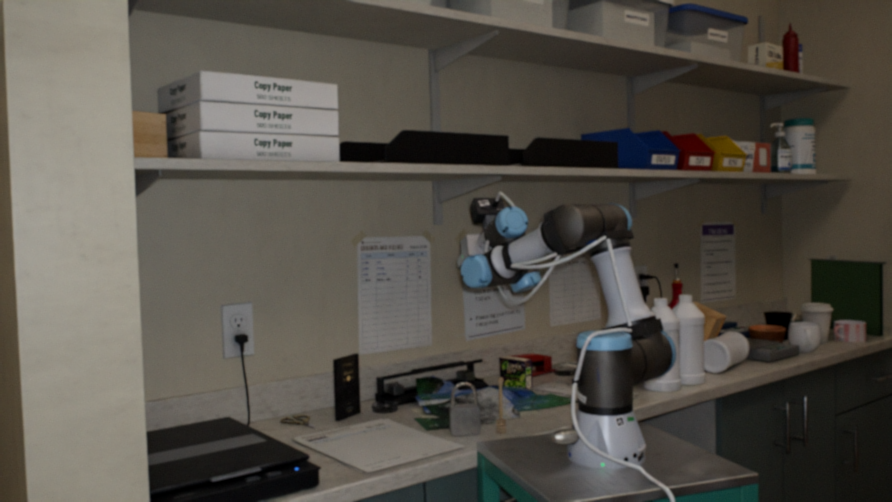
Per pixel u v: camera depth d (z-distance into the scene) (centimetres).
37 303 92.7
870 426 244.8
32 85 92.1
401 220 191.5
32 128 92.1
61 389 94.4
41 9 92.5
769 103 287.5
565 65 220.3
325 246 178.7
